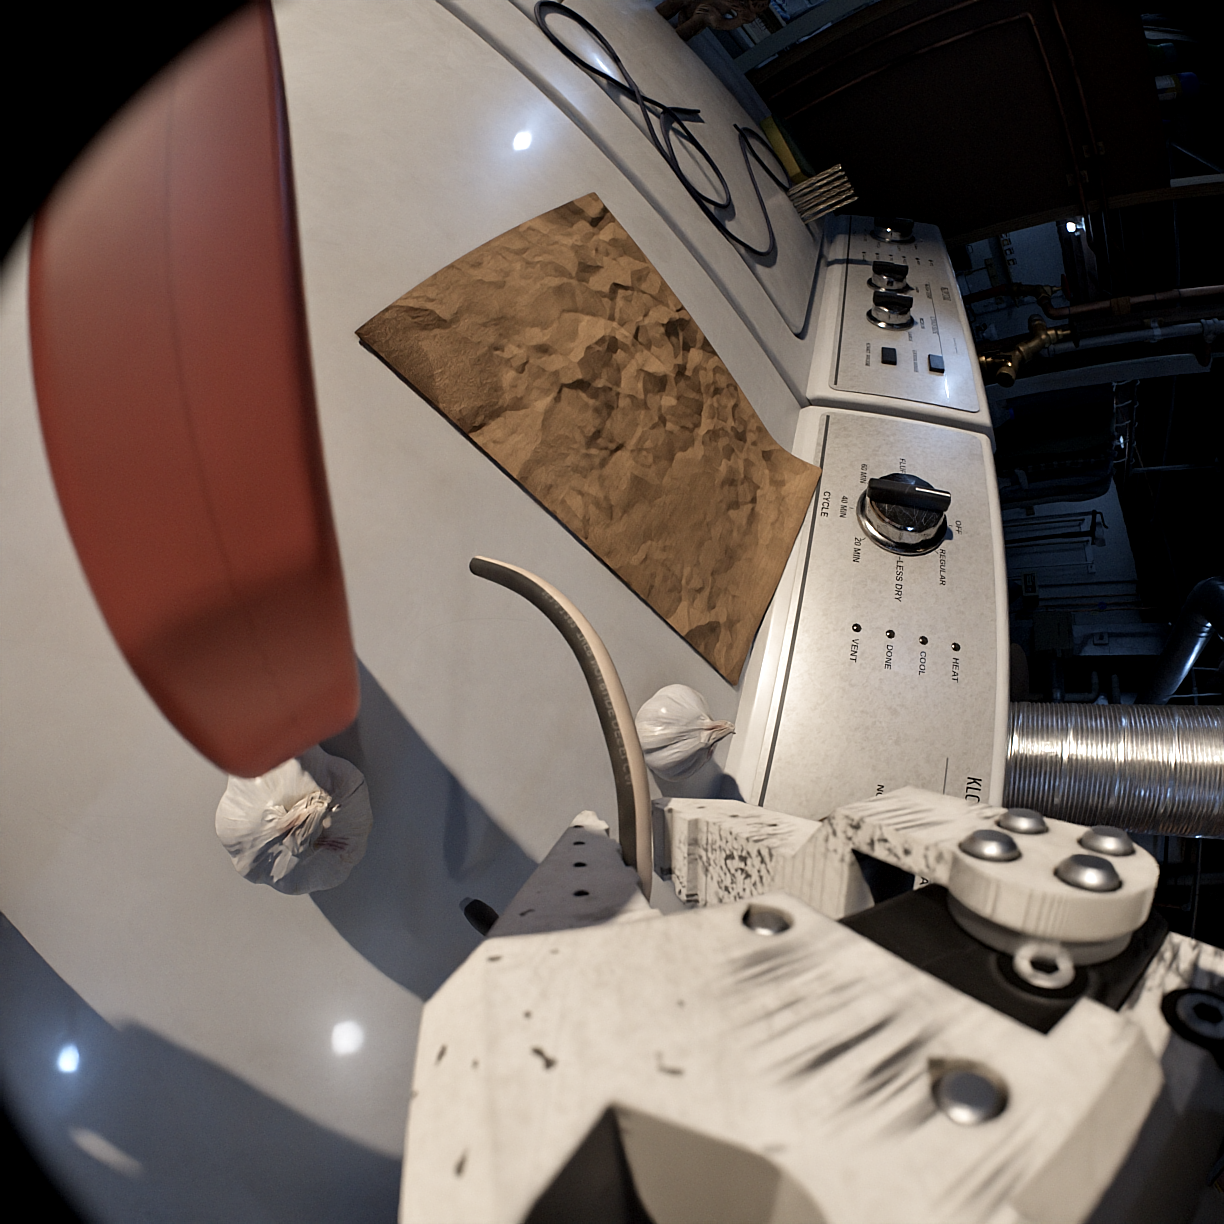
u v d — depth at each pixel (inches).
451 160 5.25
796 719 12.10
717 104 11.95
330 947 4.95
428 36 3.62
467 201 5.77
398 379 5.62
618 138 8.25
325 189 3.76
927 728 11.40
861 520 13.58
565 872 2.29
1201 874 62.76
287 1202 3.19
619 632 9.46
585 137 7.57
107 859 2.72
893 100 20.94
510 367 7.11
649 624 10.12
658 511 10.23
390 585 5.92
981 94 17.39
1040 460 64.41
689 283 11.07
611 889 2.09
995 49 12.96
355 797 4.50
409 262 5.29
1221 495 55.18
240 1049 3.57
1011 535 155.00
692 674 11.25
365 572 5.61
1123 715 11.36
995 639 11.80
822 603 13.06
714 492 11.86
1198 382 48.98
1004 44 12.19
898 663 12.10
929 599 12.54
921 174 27.12
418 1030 5.78
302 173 3.36
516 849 7.56
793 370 15.65
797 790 11.50
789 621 13.04
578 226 7.84
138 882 3.00
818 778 11.51
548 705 8.15
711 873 3.20
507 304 6.86
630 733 3.39
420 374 5.82
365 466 5.44
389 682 5.95
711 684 11.82
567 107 6.89
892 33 14.64
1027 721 13.38
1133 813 10.60
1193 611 46.84
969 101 18.47
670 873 3.70
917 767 11.13
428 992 6.03
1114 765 10.89
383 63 3.32
